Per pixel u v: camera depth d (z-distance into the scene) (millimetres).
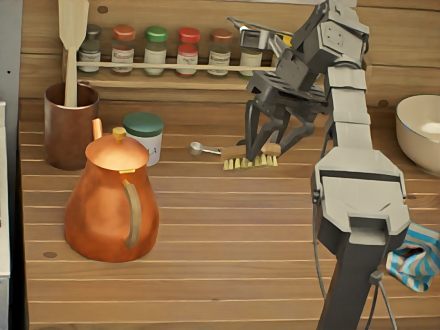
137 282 1761
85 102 2038
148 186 1794
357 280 1225
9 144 2181
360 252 1194
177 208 1956
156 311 1704
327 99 1349
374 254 1197
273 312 1737
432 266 1859
